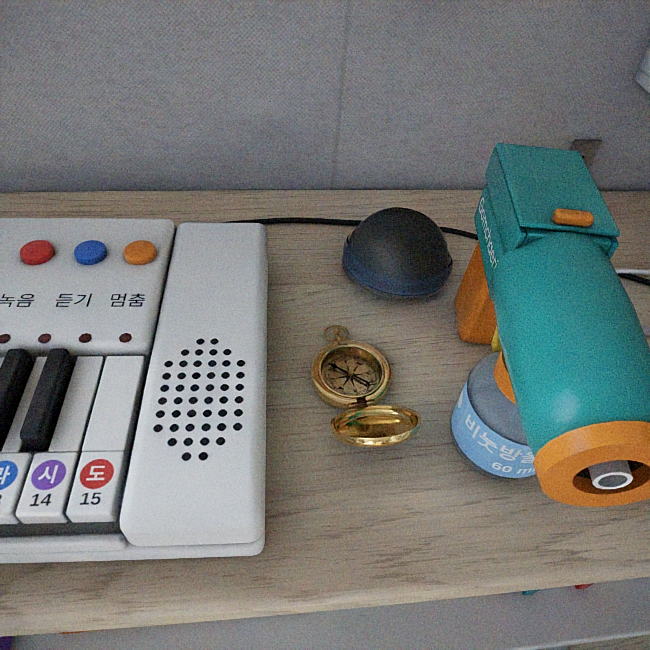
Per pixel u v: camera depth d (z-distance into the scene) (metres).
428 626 0.446
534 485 0.260
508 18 0.351
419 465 0.263
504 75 0.381
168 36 0.339
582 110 0.408
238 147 0.404
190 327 0.260
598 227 0.212
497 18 0.351
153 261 0.288
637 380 0.163
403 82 0.378
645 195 0.450
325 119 0.394
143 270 0.282
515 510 0.250
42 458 0.211
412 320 0.331
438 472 0.261
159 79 0.359
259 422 0.228
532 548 0.238
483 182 0.450
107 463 0.212
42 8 0.319
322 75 0.369
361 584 0.224
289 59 0.358
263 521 0.209
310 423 0.276
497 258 0.238
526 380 0.183
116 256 0.288
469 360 0.312
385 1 0.336
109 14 0.326
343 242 0.378
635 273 0.369
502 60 0.373
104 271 0.280
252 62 0.357
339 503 0.247
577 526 0.247
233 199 0.405
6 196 0.391
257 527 0.202
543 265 0.202
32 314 0.256
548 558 0.236
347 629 0.441
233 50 0.350
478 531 0.242
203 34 0.341
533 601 0.464
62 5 0.319
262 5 0.331
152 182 0.419
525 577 0.230
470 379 0.302
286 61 0.359
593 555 0.238
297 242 0.375
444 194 0.429
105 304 0.264
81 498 0.202
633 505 0.255
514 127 0.414
